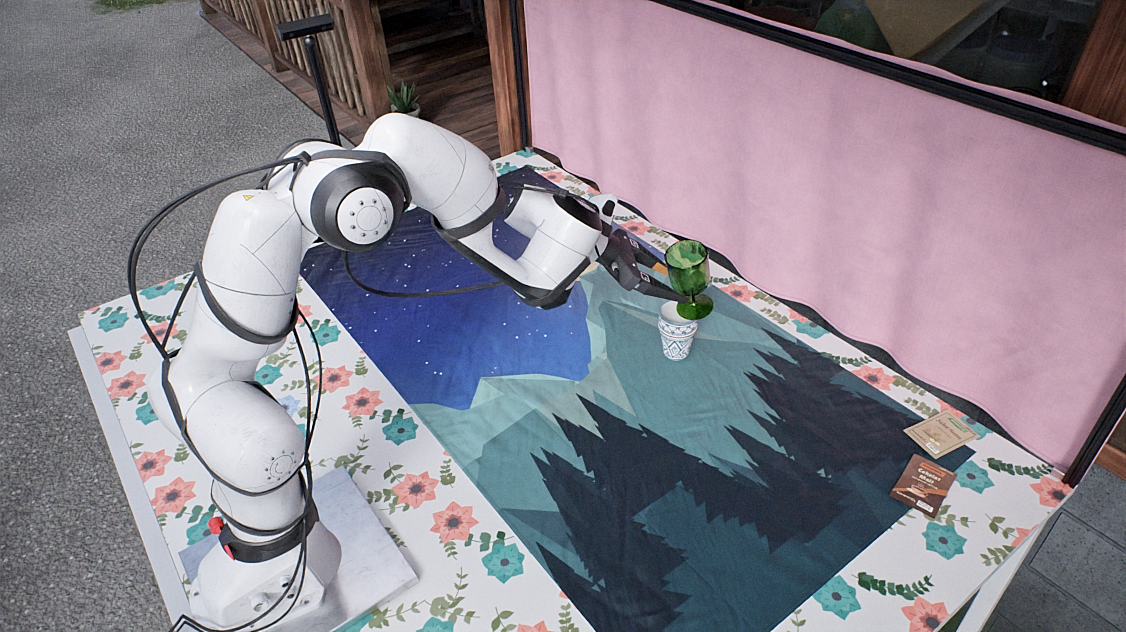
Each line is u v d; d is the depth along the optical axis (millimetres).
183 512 1292
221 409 912
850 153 1383
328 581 1153
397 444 1393
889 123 1300
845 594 1128
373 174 871
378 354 1589
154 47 5671
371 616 1130
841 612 1106
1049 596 1625
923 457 1322
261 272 873
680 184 1818
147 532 1267
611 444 1372
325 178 860
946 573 1149
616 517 1249
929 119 1245
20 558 2224
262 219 861
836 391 1454
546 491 1295
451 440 1394
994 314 1302
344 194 848
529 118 2803
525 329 1634
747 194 1630
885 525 1217
